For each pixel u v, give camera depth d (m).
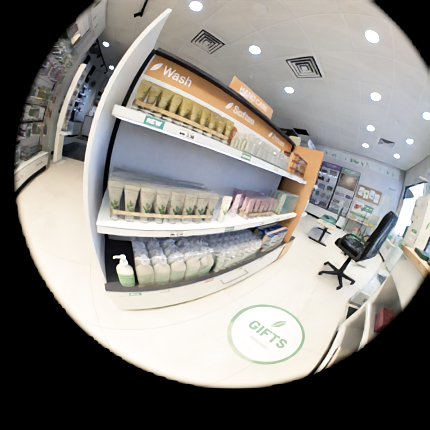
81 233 0.555
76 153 1.712
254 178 1.176
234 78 0.786
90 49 1.059
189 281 0.531
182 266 0.493
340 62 1.116
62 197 0.630
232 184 1.024
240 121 0.901
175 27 1.275
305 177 1.340
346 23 0.432
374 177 3.210
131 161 0.540
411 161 1.505
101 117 0.223
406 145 1.348
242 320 0.532
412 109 0.594
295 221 1.312
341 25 0.511
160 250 0.467
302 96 2.552
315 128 3.863
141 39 0.186
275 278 1.076
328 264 1.334
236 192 0.870
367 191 3.345
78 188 0.981
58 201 0.537
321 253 1.763
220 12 0.951
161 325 0.319
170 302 0.460
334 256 1.681
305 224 3.250
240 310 0.628
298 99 2.751
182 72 0.558
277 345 0.287
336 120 2.744
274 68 2.016
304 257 1.584
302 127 4.288
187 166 0.752
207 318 0.498
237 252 0.751
